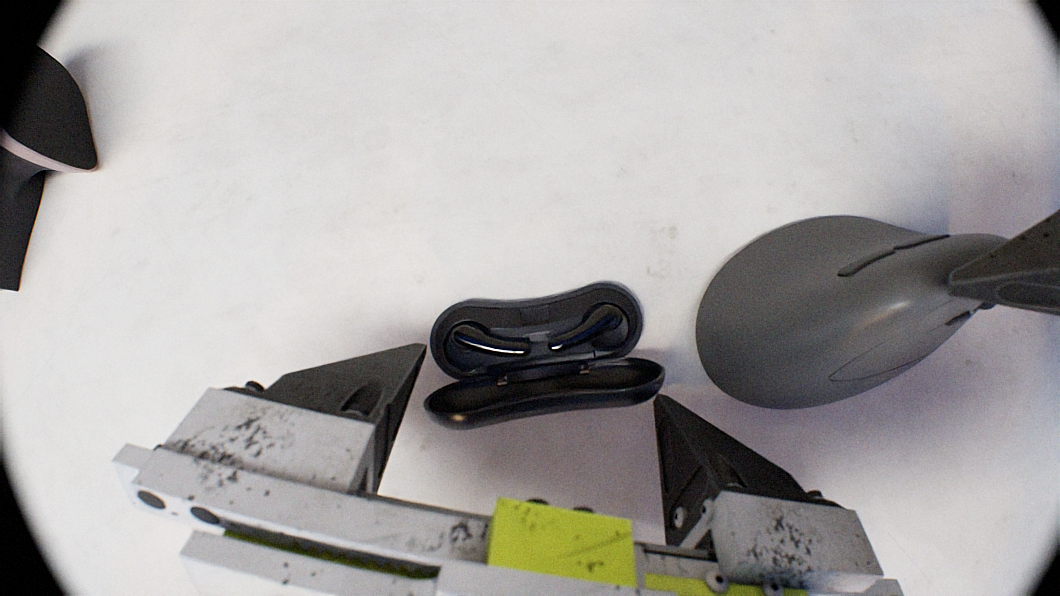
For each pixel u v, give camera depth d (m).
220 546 0.085
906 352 0.161
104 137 0.219
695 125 0.220
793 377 0.167
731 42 0.229
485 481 0.191
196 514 0.091
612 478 0.192
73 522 0.184
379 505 0.100
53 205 0.212
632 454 0.193
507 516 0.094
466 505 0.189
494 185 0.214
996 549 0.185
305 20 0.230
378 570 0.098
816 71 0.227
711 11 0.232
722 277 0.197
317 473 0.103
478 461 0.193
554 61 0.226
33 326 0.201
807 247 0.191
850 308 0.146
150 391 0.196
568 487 0.191
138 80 0.225
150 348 0.200
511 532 0.092
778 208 0.213
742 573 0.112
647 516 0.189
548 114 0.221
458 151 0.217
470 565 0.085
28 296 0.203
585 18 0.231
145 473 0.091
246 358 0.199
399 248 0.209
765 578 0.114
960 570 0.184
